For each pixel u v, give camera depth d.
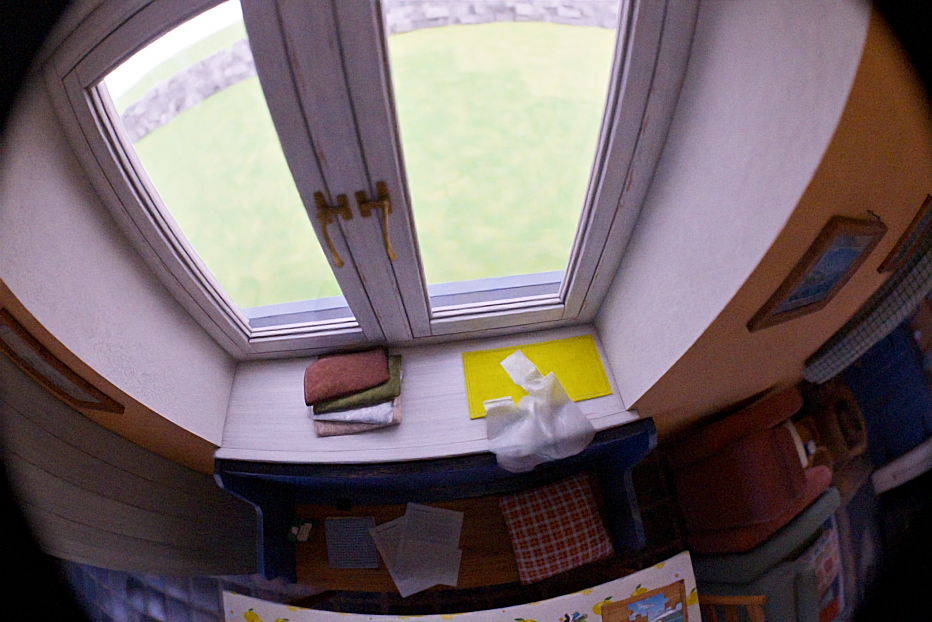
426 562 0.943
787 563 0.607
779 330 0.516
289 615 0.570
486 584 0.890
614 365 0.738
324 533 0.989
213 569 0.791
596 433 0.802
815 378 0.869
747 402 1.296
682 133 0.391
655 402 0.696
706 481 1.061
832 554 0.560
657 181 0.485
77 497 0.334
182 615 0.791
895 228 0.285
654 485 1.441
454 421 0.687
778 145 0.231
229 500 1.096
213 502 0.983
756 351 0.585
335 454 0.634
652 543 1.242
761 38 0.191
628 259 0.628
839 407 1.239
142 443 0.661
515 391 0.724
